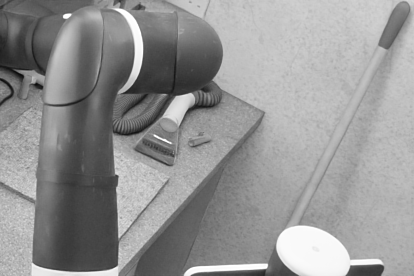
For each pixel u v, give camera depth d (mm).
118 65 1291
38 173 1328
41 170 1320
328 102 2468
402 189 2481
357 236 2604
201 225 2833
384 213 2535
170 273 2946
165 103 2467
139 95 2454
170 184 2286
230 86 2580
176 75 1352
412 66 2324
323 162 2446
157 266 2958
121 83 1303
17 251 2040
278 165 2620
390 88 2374
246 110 2551
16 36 1678
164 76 1348
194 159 2368
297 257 1179
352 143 2488
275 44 2465
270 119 2569
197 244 2871
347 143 2495
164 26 1341
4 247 2040
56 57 1306
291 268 1177
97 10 1303
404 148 2428
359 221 2581
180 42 1342
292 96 2508
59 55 1302
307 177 2595
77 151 1288
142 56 1311
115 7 2391
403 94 2366
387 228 2551
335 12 2353
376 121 2430
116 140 2358
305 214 2650
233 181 2712
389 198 2509
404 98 2369
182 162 2351
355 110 2374
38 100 2403
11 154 2229
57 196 1302
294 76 2480
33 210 2133
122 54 1293
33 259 1343
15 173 2188
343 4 2335
